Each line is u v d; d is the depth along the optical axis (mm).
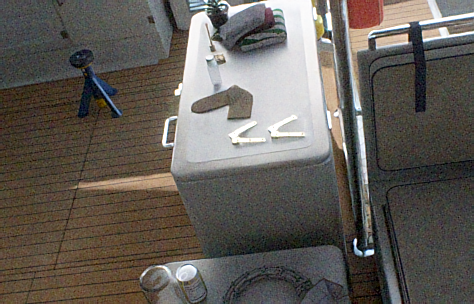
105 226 2419
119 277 2221
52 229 2466
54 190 2633
